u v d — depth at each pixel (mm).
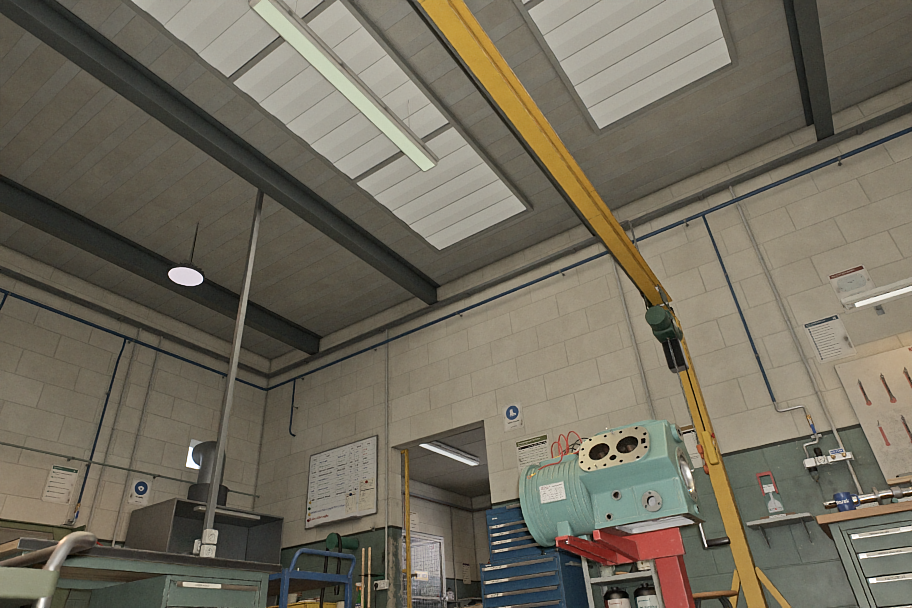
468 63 2444
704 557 3800
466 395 5481
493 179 4907
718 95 4333
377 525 5443
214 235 5350
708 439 3444
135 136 4321
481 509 10125
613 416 4564
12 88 3906
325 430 6395
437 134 4413
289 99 4078
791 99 4406
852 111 4477
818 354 3911
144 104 3809
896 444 3453
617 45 3872
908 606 2607
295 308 6517
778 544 3598
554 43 3831
